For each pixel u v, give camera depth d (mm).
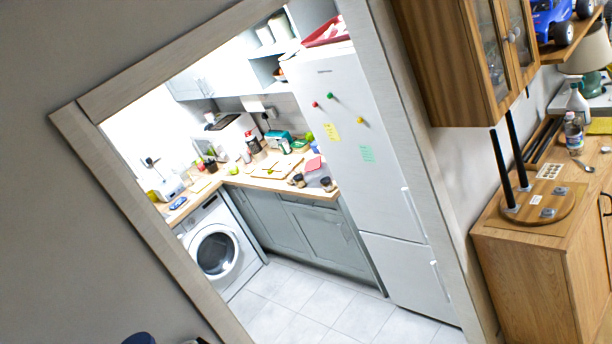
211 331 1198
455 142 1941
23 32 861
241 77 2976
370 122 1994
